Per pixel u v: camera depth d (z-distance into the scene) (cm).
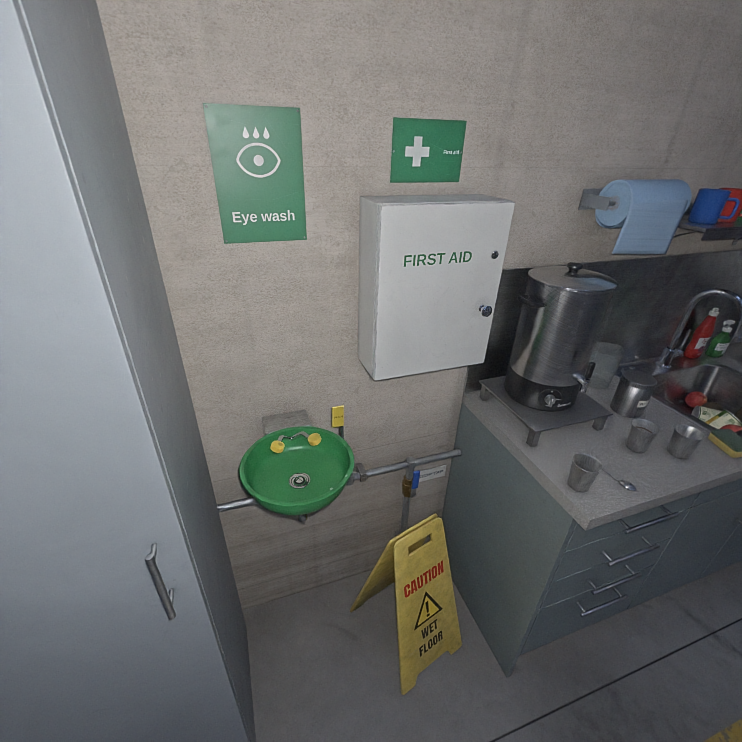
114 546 64.6
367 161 98.1
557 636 144.9
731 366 170.4
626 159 122.2
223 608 103.2
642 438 118.1
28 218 40.9
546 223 123.9
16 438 51.2
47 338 46.8
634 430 119.3
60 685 76.3
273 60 82.6
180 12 74.7
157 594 73.0
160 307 80.2
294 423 121.0
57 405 50.9
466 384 145.1
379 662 152.0
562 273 113.4
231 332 107.8
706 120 124.9
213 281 99.9
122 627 74.2
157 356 69.7
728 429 126.4
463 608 170.3
